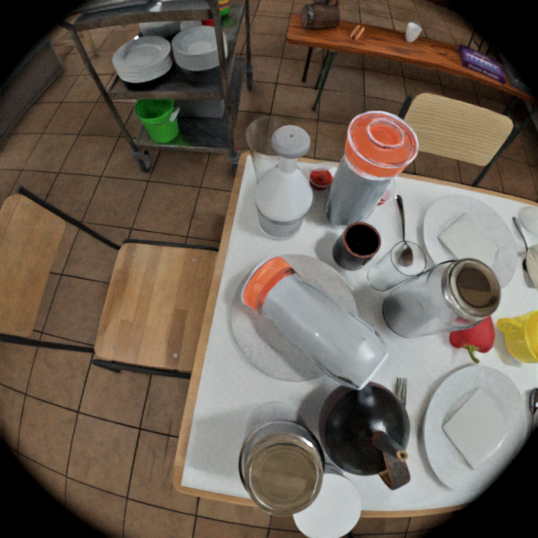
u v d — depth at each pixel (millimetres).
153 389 1172
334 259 578
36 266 634
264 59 1903
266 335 535
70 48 2019
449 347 534
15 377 1163
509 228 629
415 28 1274
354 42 1297
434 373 517
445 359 526
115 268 881
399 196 649
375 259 597
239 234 613
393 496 442
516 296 571
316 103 1668
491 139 727
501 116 663
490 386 496
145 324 823
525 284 580
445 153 803
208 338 538
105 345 799
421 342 538
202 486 449
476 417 475
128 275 874
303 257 575
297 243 607
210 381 511
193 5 759
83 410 1131
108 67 1892
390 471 325
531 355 452
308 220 627
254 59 1902
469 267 373
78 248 1391
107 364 796
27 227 607
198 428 483
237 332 523
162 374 792
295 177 450
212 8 708
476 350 499
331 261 594
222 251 599
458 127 726
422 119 734
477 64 1237
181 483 450
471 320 361
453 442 463
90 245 1397
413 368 521
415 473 455
